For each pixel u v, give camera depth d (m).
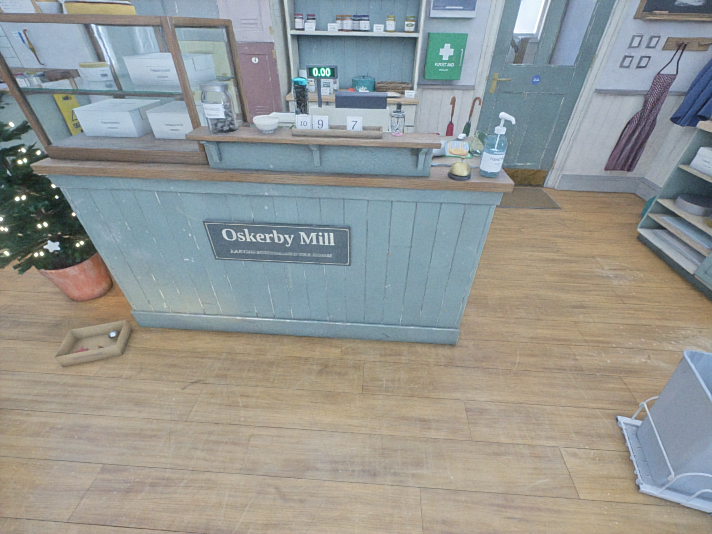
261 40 2.311
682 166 2.187
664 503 1.135
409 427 1.336
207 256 1.435
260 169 1.171
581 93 2.858
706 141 2.110
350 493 1.143
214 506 1.106
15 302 1.887
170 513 1.088
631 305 1.955
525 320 1.839
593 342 1.717
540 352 1.658
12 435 1.283
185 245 1.404
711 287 1.958
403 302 1.539
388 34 2.421
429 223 1.264
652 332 1.781
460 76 2.722
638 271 2.234
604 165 3.188
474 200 1.180
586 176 3.257
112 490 1.139
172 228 1.352
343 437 1.299
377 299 1.535
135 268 1.505
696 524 1.088
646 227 2.517
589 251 2.426
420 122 3.045
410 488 1.159
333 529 1.061
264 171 1.165
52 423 1.324
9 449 1.242
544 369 1.575
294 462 1.221
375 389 1.473
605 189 3.319
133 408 1.381
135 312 1.680
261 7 2.195
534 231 2.654
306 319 1.653
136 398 1.418
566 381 1.523
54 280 1.761
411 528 1.066
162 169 1.164
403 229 1.288
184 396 1.430
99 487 1.145
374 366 1.573
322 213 1.265
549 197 3.189
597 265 2.283
